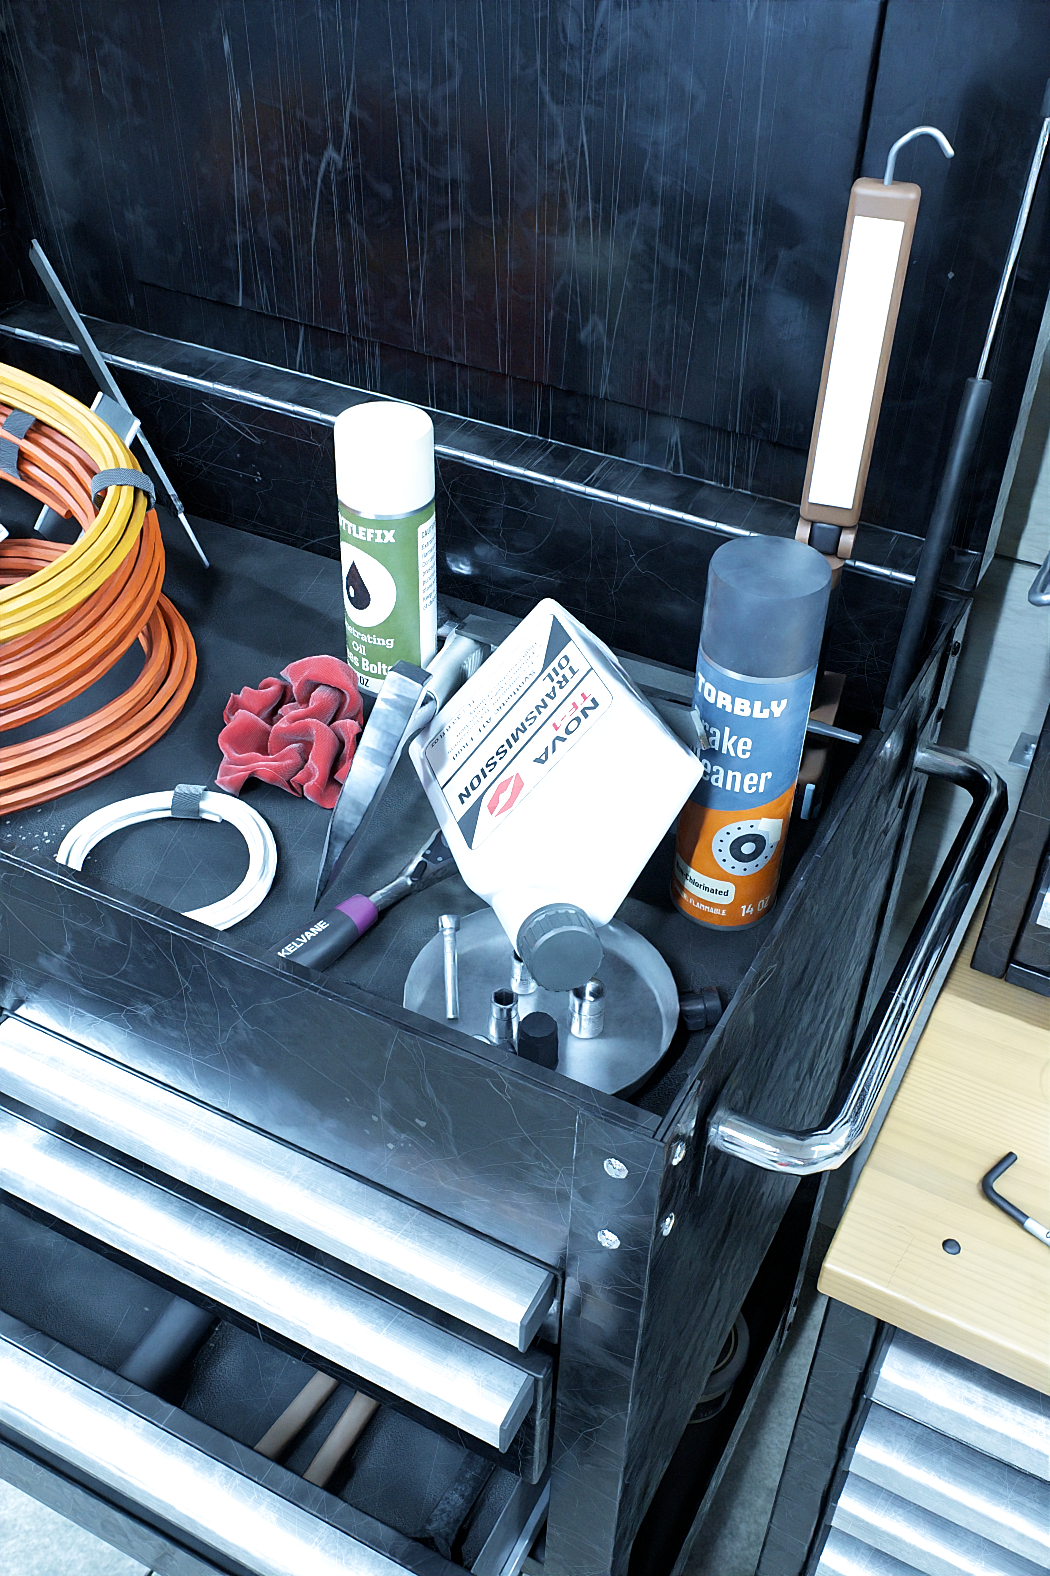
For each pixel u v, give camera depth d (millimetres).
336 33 1018
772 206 948
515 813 831
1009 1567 853
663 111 945
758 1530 1558
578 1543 914
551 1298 765
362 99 1038
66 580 969
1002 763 1264
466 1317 760
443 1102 721
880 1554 926
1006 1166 832
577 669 875
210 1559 1352
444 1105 723
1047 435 1092
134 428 1196
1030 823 867
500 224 1045
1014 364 942
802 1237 1464
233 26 1052
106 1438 881
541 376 1102
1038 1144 849
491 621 1088
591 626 1155
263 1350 1054
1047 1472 765
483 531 1152
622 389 1076
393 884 930
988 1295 776
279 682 1065
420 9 981
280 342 1206
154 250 1202
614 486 1092
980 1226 807
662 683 1025
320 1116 782
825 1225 1736
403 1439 1008
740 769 844
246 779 1022
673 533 1073
